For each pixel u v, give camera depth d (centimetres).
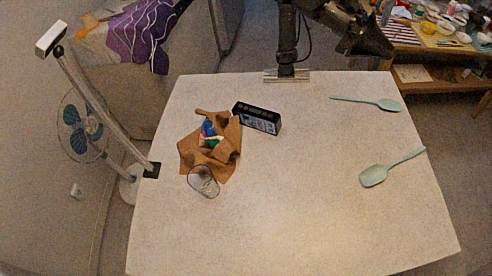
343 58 228.7
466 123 186.9
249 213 56.1
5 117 28.5
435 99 203.8
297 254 50.3
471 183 144.5
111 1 90.9
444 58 187.2
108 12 80.9
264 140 73.7
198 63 146.9
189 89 84.3
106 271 64.7
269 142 73.4
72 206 62.1
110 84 90.1
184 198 54.7
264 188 62.1
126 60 83.0
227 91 86.5
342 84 97.6
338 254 51.6
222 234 50.3
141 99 102.8
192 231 48.7
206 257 44.8
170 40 104.0
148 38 76.9
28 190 35.3
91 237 68.9
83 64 75.8
